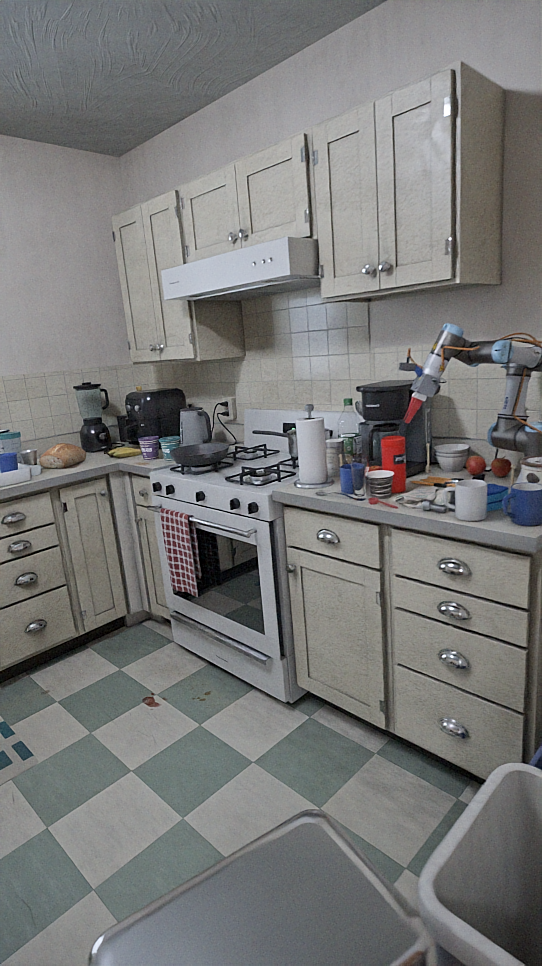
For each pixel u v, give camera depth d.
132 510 2.735
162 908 0.771
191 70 2.238
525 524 1.377
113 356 3.267
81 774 1.915
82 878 1.529
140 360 2.892
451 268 1.617
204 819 1.689
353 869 0.805
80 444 3.161
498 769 1.075
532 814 1.078
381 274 1.778
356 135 1.736
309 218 1.933
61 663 2.632
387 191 1.698
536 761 1.219
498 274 1.802
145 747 2.021
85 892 1.488
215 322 2.611
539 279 1.744
